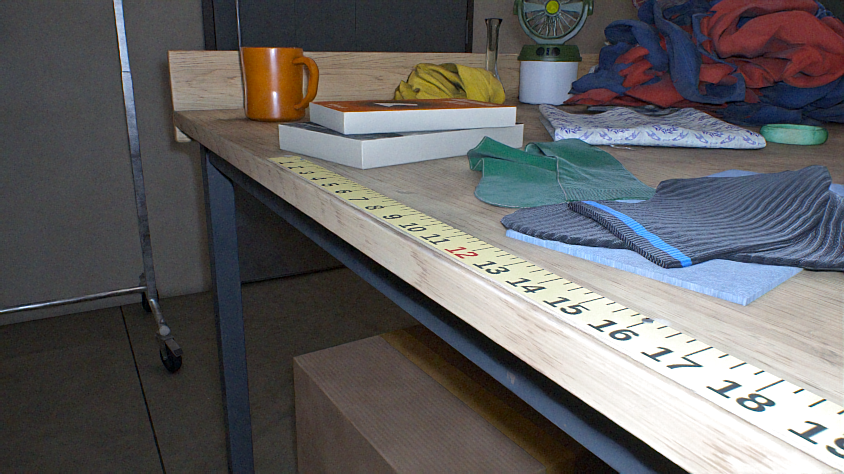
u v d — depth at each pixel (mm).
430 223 363
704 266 292
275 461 1531
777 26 809
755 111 881
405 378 943
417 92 875
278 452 1565
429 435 805
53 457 1534
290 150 610
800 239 305
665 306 254
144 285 2093
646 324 234
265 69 823
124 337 2165
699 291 269
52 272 2281
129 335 2180
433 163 560
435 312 391
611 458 270
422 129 581
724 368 202
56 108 2156
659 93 912
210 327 2251
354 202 410
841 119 891
